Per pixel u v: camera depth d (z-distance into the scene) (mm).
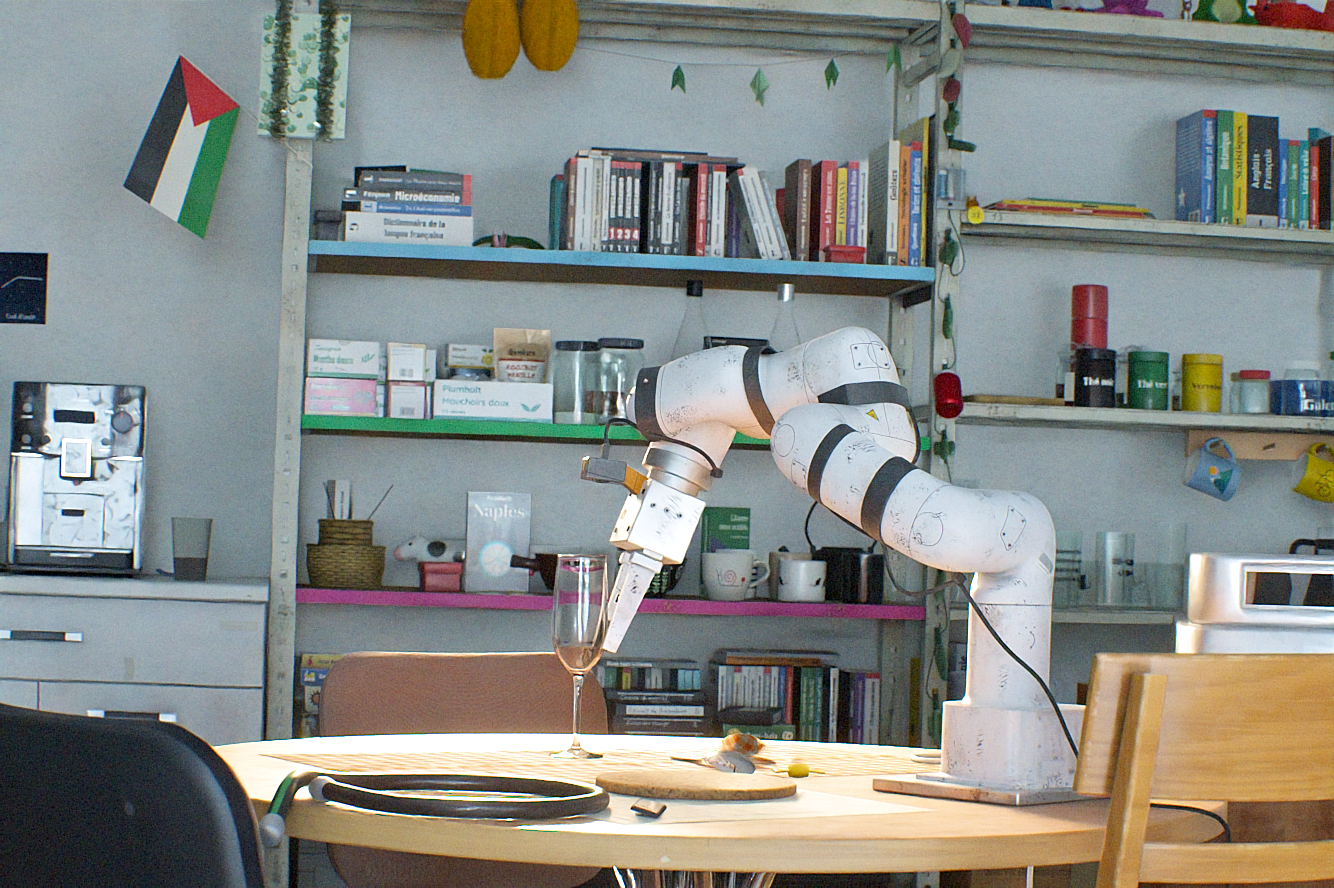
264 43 4942
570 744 3087
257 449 5548
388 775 2470
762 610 5091
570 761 2852
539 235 5642
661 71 5687
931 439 5143
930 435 5151
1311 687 2082
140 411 4928
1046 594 2617
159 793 1960
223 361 5543
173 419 5525
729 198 5380
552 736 3196
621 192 5104
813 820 2344
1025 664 2563
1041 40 5460
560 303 5644
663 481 2906
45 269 5494
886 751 3120
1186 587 3763
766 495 5694
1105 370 5223
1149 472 5814
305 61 4953
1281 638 3390
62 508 4969
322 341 5022
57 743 2022
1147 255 5827
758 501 5692
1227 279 5851
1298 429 5442
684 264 5087
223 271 5547
